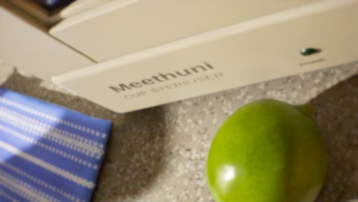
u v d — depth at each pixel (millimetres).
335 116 248
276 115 211
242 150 206
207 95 294
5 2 172
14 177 344
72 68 230
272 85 274
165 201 286
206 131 287
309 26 196
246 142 207
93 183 308
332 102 252
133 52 216
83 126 320
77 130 323
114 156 317
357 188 230
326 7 182
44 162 333
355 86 247
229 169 209
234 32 201
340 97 250
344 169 237
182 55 221
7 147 360
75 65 226
